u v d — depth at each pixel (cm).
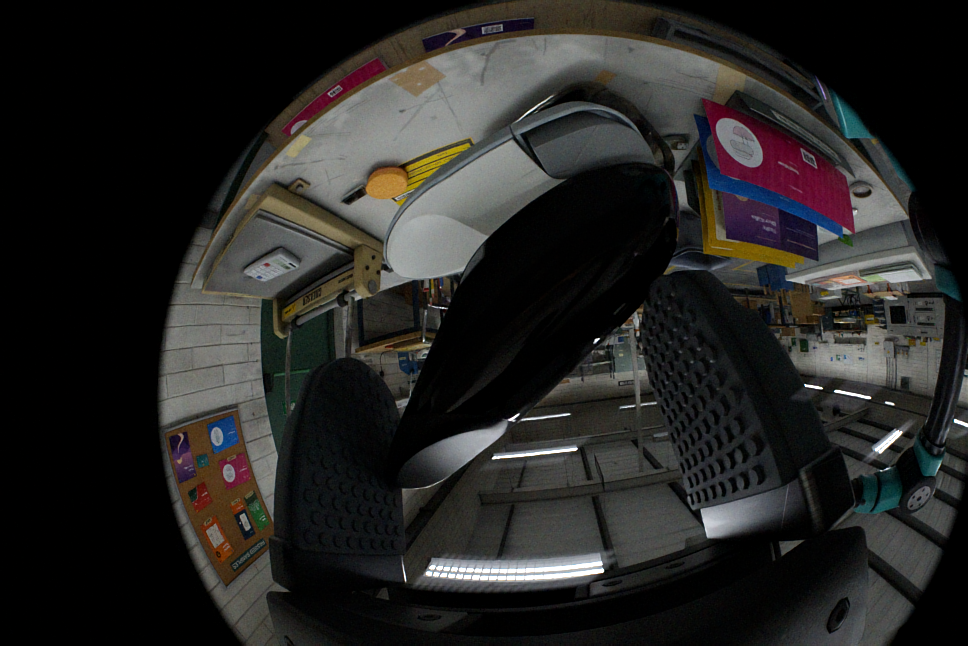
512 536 378.3
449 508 325.0
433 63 8.0
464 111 19.2
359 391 5.6
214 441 38.3
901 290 112.1
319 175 17.6
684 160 33.8
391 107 12.8
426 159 27.6
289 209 17.5
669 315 5.2
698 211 41.5
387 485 6.0
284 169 10.3
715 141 19.8
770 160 19.8
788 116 11.5
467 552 333.8
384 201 34.7
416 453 5.4
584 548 332.4
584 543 343.6
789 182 21.2
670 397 6.1
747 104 12.1
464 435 5.7
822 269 61.7
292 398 116.7
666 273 375.6
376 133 16.5
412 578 194.7
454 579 161.8
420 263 9.9
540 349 5.1
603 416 836.4
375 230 43.8
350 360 5.4
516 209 6.0
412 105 14.3
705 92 14.5
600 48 9.5
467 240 8.9
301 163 12.2
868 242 33.3
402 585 5.4
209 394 37.2
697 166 33.5
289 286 40.4
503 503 452.9
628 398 830.2
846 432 446.9
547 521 410.4
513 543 356.2
